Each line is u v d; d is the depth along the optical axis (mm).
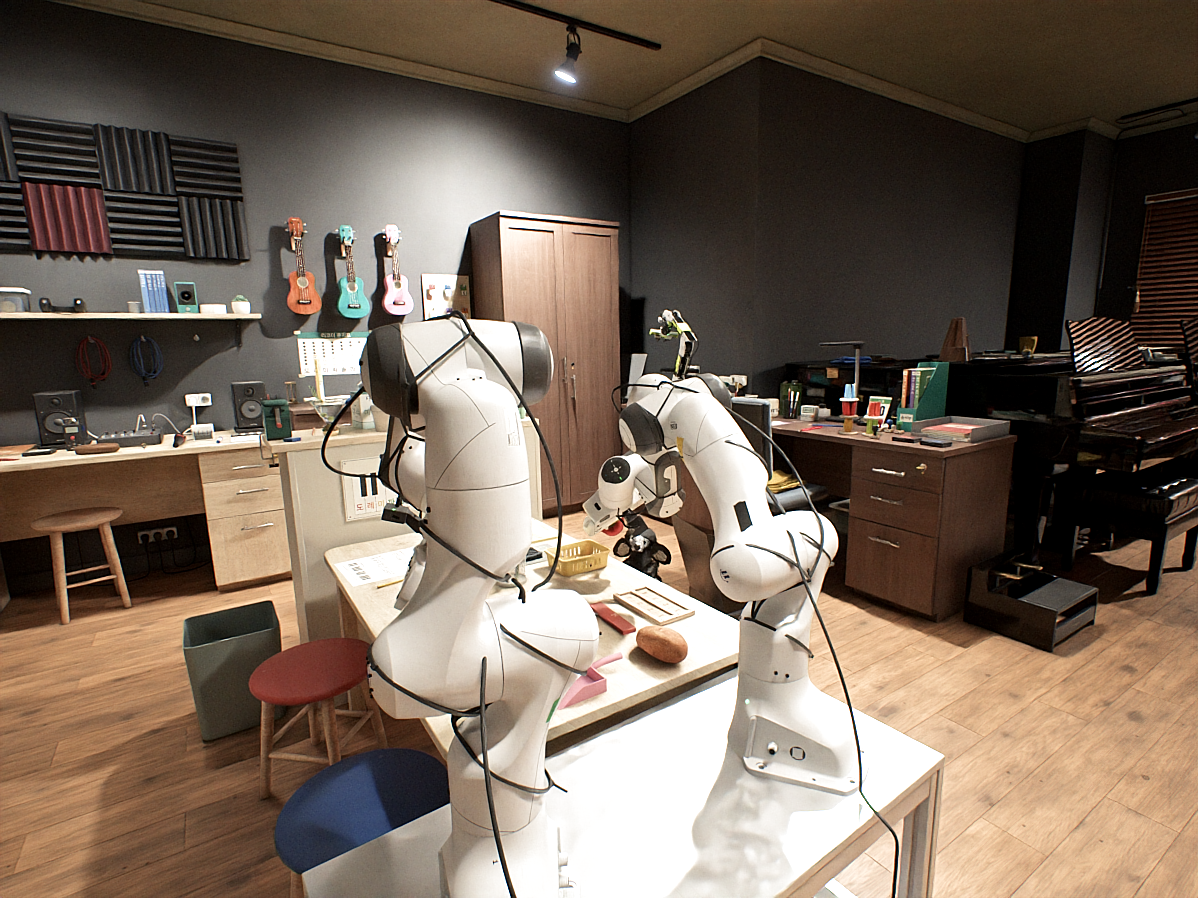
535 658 652
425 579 639
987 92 4301
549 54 3588
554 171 4291
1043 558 3234
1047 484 2735
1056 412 2593
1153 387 3079
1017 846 1434
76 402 2846
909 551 2536
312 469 1898
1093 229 5252
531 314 3836
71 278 2985
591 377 4144
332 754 1583
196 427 2989
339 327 3675
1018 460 2773
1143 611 2607
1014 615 2374
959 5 3145
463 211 3982
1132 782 1628
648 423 1082
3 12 2733
